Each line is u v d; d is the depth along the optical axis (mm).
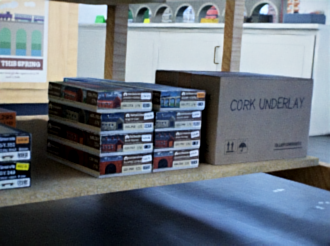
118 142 1050
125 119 1053
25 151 934
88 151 1062
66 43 3294
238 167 1209
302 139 1369
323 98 3213
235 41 2477
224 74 1301
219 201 1685
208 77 1218
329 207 1690
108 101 1026
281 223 1501
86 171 1070
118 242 1284
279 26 3301
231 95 1212
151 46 4306
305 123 1366
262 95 1267
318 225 1503
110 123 1034
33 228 1346
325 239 1390
